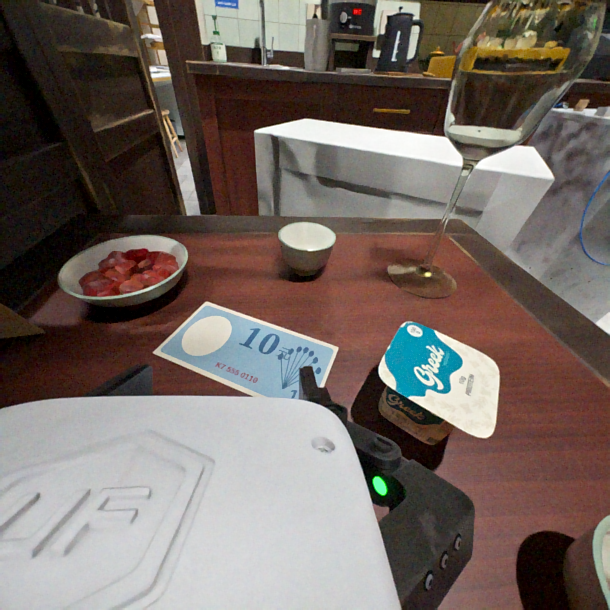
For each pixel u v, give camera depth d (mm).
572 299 993
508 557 140
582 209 828
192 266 314
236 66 1079
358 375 214
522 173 582
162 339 231
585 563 112
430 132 1344
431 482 79
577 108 918
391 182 707
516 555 140
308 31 1193
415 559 58
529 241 1006
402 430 183
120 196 660
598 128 815
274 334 241
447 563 62
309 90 1173
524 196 599
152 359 215
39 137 471
